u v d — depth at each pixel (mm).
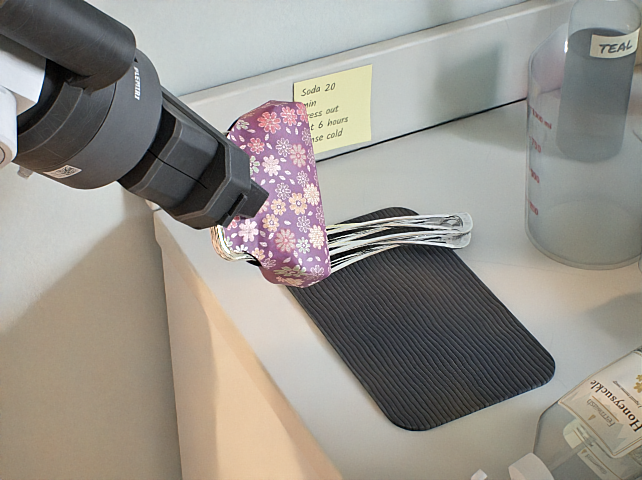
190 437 1264
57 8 693
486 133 1228
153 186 823
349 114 1180
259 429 1067
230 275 1082
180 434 1294
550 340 1025
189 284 1109
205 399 1181
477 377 992
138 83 786
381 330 1030
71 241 1144
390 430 957
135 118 785
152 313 1229
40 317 1173
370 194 1161
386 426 960
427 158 1200
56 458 1272
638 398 891
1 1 667
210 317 1083
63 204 1120
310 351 1017
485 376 993
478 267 1089
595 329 1034
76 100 746
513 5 1219
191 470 1296
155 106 798
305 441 965
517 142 1218
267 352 1016
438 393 980
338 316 1041
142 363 1256
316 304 1052
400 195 1160
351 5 1143
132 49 742
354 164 1194
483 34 1202
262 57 1131
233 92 1115
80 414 1256
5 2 667
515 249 1106
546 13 1222
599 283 1074
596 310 1050
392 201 1154
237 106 1123
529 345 1017
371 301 1054
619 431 880
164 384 1283
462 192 1163
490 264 1092
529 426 960
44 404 1229
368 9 1154
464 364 1002
